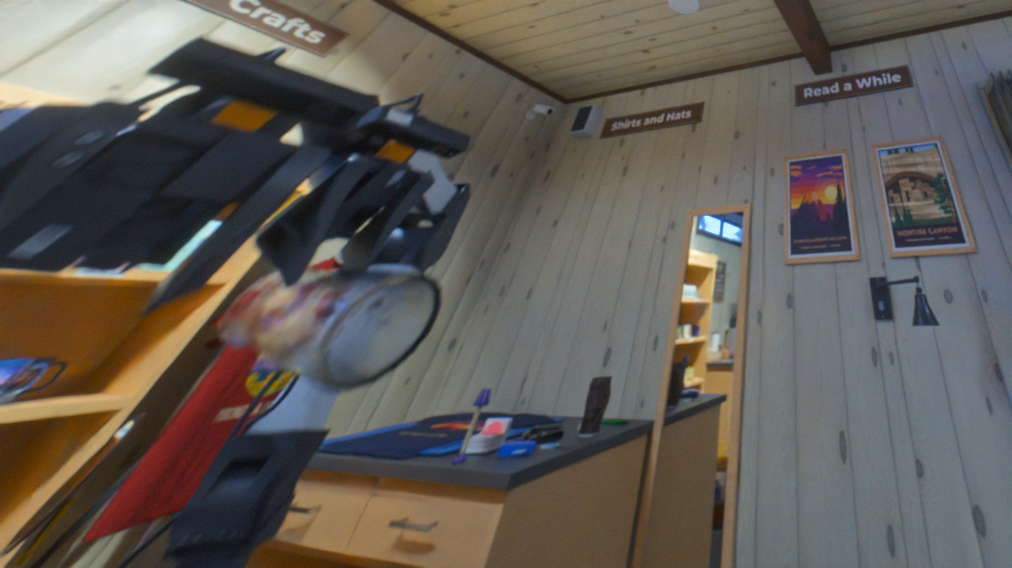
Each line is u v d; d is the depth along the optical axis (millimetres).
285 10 1777
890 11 2349
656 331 1839
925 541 1206
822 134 2233
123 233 260
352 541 1123
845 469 1358
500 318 2133
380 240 430
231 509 411
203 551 406
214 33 1581
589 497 1295
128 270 256
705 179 2287
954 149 1944
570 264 2210
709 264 1951
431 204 637
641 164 2510
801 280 1783
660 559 1353
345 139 469
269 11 1730
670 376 1694
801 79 2542
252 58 312
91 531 1041
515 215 2569
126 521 1083
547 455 1219
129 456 1236
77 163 230
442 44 2386
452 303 2136
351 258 422
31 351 1130
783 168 2174
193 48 285
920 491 1276
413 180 479
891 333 1558
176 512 1287
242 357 1319
